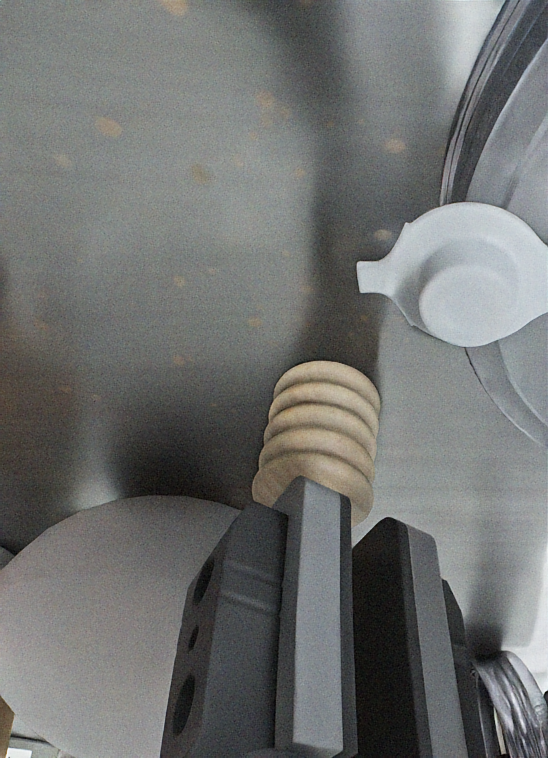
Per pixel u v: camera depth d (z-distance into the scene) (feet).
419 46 0.186
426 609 0.231
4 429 0.335
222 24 0.177
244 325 0.291
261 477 0.282
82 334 0.281
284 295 0.277
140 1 0.172
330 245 0.255
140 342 0.291
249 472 0.400
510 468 0.417
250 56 0.185
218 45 0.182
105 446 0.360
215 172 0.218
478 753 0.222
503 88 0.168
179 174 0.217
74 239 0.236
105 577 0.299
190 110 0.197
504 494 0.445
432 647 0.220
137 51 0.182
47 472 0.376
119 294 0.263
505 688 0.599
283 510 0.232
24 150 0.205
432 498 0.444
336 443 0.291
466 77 0.196
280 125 0.205
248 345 0.303
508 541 0.505
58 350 0.288
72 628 0.288
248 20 0.177
